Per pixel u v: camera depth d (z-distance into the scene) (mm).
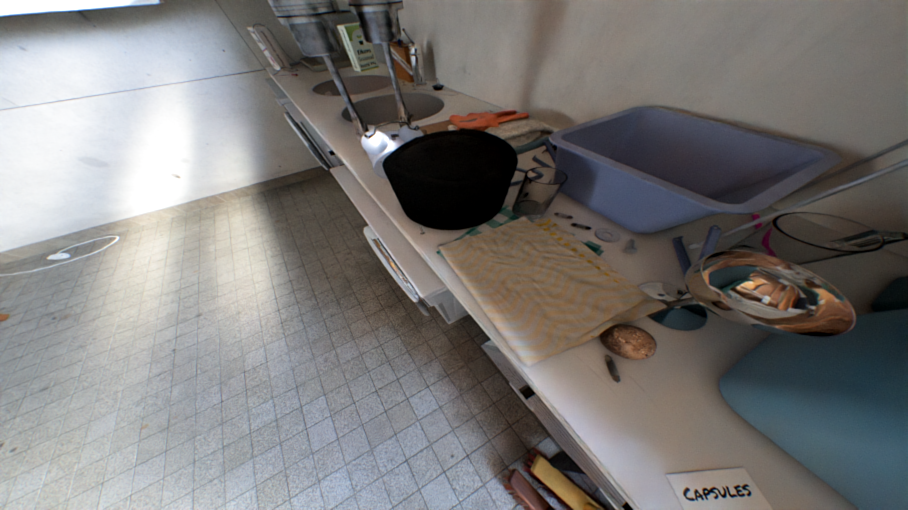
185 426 877
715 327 254
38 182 1253
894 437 121
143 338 1116
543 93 572
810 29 262
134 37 1007
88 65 1014
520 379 472
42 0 769
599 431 202
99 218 1527
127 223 1627
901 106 248
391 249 418
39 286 1358
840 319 170
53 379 1012
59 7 792
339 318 1133
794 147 293
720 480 179
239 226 1622
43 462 828
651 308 263
